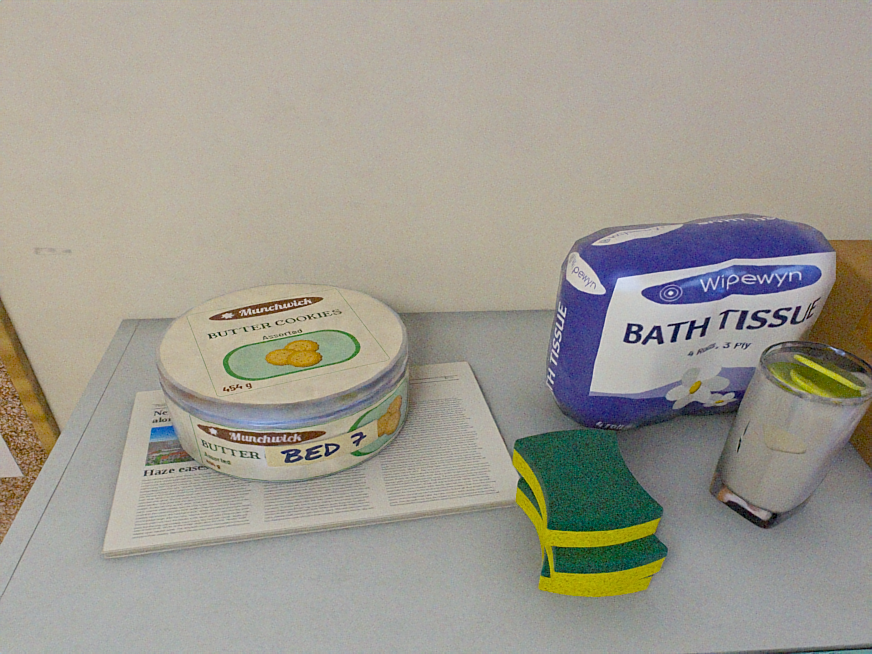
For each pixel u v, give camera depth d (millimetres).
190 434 540
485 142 663
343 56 605
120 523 509
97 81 604
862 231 755
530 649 440
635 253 508
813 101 659
